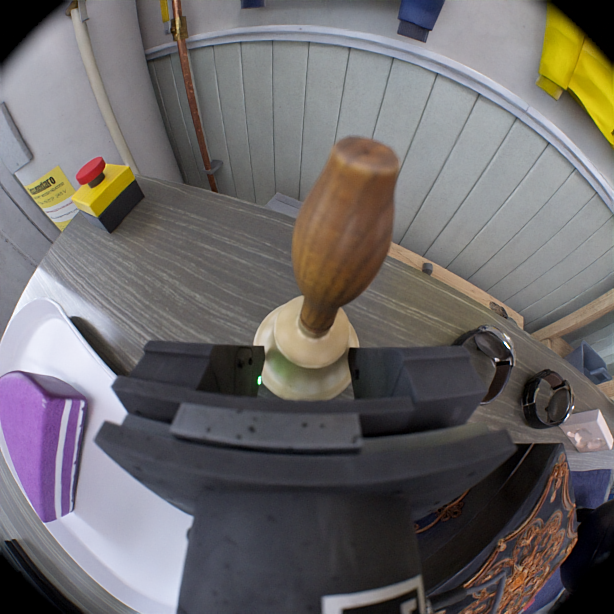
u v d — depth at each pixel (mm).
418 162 448
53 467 81
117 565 77
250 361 114
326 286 61
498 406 169
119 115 306
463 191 447
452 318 202
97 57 146
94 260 204
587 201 235
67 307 179
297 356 126
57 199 327
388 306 202
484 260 574
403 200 562
